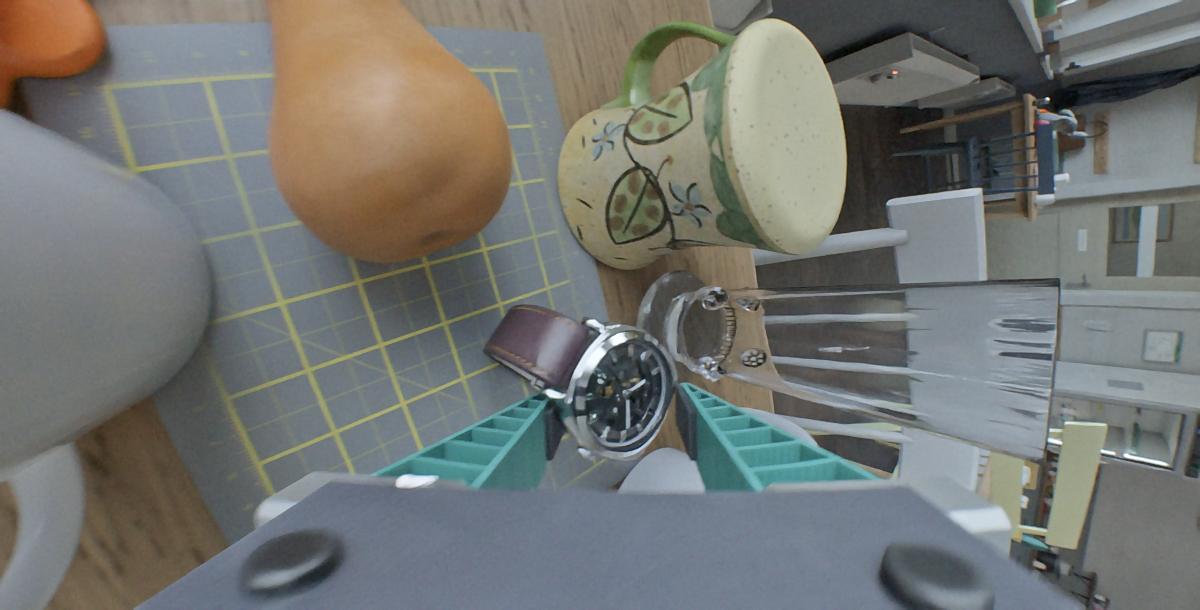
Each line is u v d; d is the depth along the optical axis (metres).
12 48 0.078
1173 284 2.594
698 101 0.123
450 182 0.098
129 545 0.103
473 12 0.160
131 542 0.103
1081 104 2.612
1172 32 1.949
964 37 1.150
